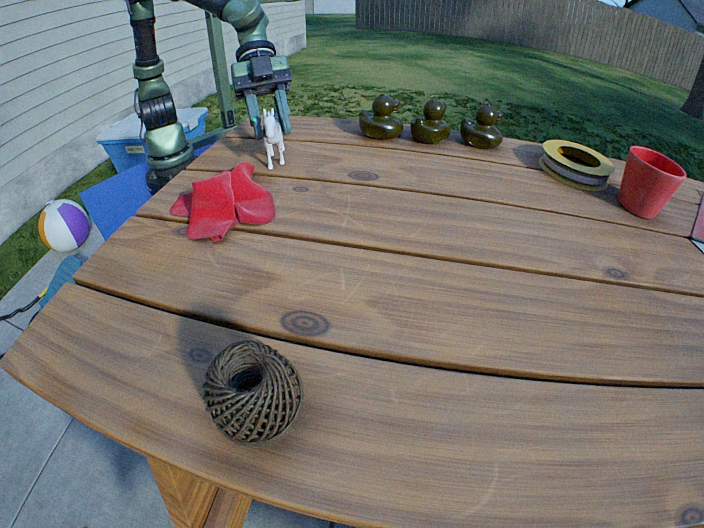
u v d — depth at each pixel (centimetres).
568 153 63.7
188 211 47.6
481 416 25.7
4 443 74.7
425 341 31.6
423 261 40.1
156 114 72.9
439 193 52.1
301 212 47.5
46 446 78.1
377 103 63.1
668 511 17.0
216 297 35.5
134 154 174.3
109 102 226.8
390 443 24.3
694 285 36.0
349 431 25.1
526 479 21.3
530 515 19.2
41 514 61.8
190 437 23.9
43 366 27.0
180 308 34.3
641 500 18.3
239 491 21.6
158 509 71.2
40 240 160.1
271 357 21.7
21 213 169.3
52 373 26.6
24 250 149.6
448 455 23.4
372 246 42.4
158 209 48.5
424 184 53.7
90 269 38.2
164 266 39.0
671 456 20.4
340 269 39.0
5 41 128.5
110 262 39.3
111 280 36.9
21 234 162.7
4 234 158.1
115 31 211.2
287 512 74.7
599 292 35.8
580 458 22.0
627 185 48.1
